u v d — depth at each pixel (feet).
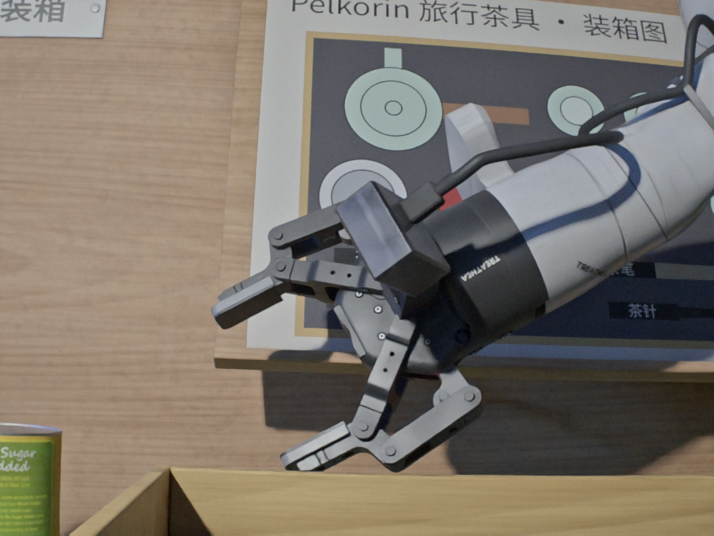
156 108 2.430
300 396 2.387
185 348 2.377
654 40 2.507
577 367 2.074
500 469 2.407
